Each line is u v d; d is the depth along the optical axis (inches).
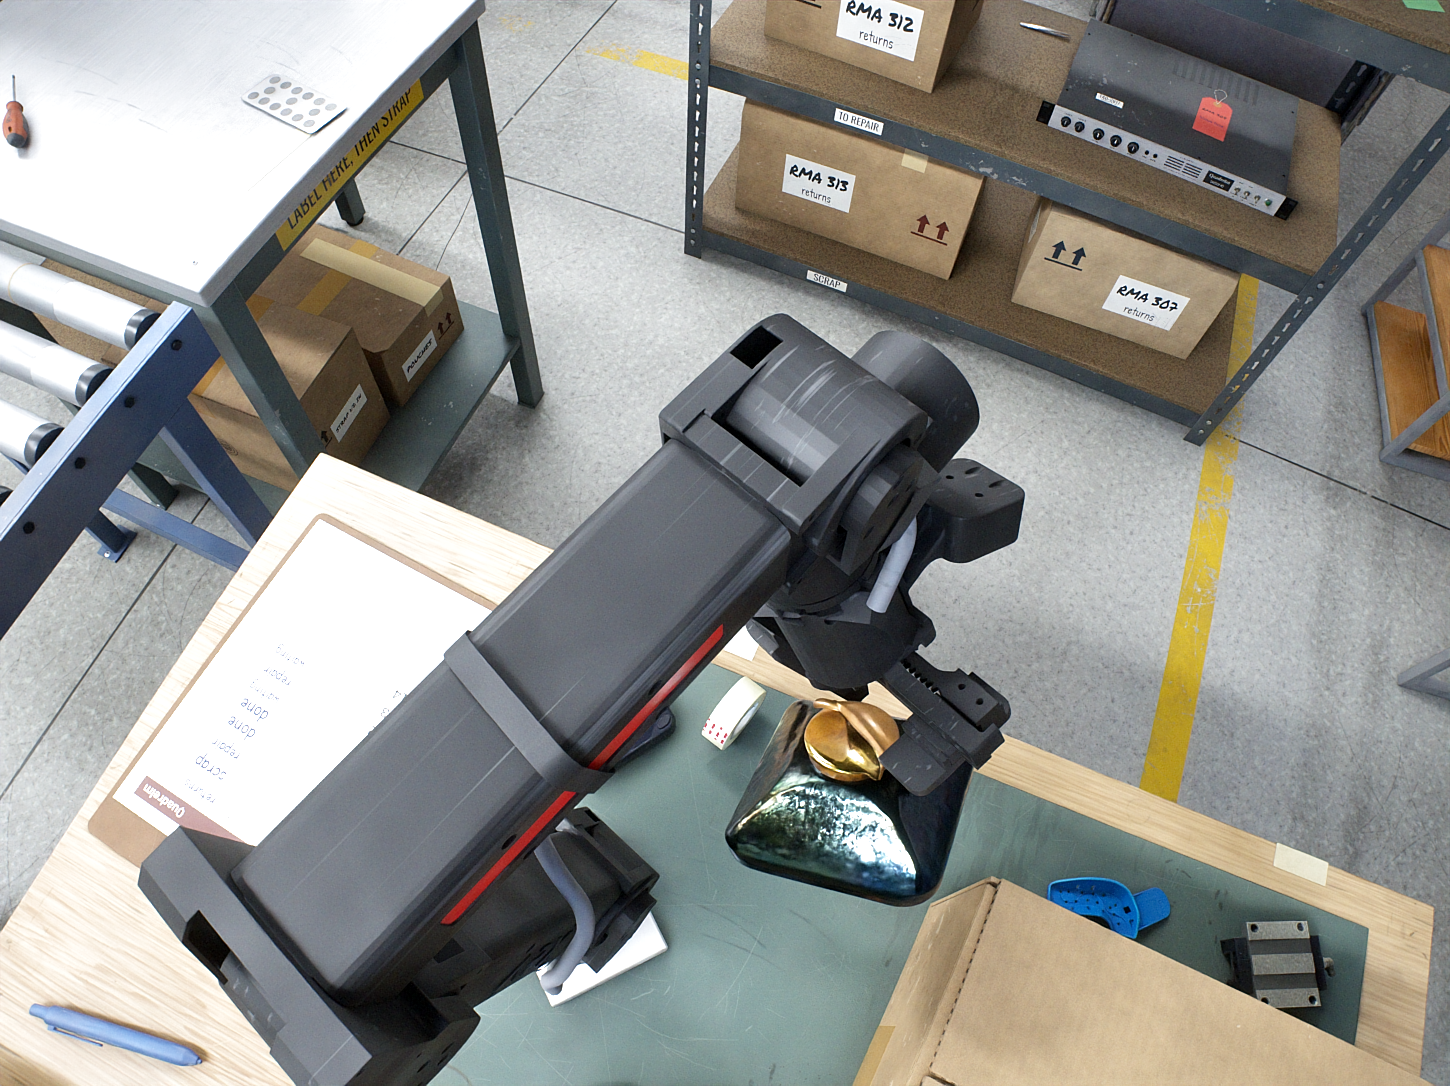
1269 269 59.62
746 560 11.05
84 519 33.62
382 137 43.57
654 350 77.77
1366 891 27.09
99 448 33.10
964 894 23.08
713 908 26.30
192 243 36.15
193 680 28.54
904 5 59.15
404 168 86.86
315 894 9.54
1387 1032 25.18
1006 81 65.10
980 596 68.87
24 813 58.30
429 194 85.30
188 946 9.63
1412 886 59.95
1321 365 81.15
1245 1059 19.43
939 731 16.27
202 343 36.35
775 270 80.29
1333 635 68.63
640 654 10.58
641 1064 24.32
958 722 15.84
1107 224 67.61
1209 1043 19.58
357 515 31.60
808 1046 24.69
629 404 75.20
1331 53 75.83
